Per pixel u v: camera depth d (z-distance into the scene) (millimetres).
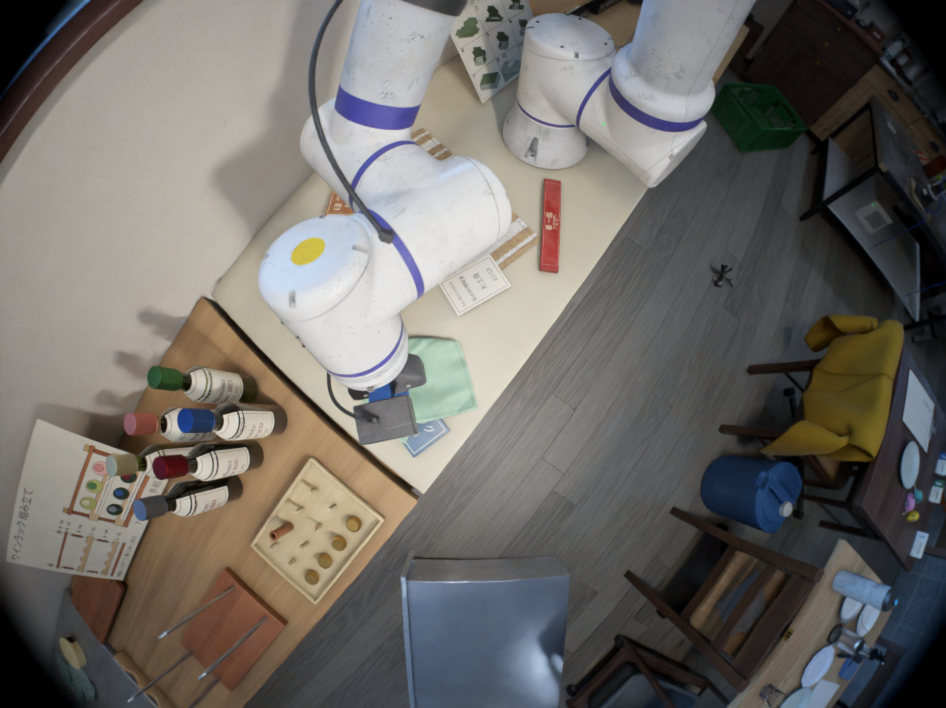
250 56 380
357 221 265
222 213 561
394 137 300
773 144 1626
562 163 684
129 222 386
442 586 1064
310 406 616
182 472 375
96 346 431
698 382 1417
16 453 302
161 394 594
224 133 448
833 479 904
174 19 236
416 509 1323
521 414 1390
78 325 376
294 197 690
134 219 392
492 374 631
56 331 335
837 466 912
